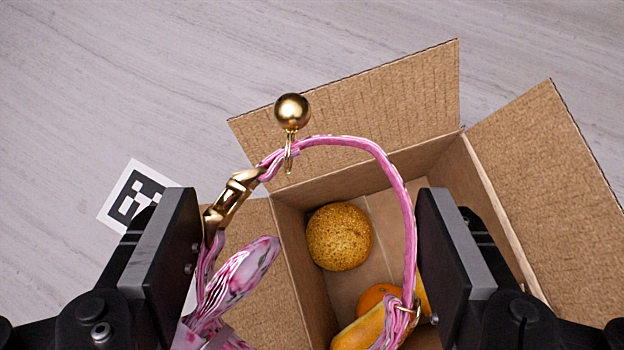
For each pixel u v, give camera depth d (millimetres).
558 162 235
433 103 271
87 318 71
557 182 238
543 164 243
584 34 456
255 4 532
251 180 116
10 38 586
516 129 254
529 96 241
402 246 437
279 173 293
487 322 72
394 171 115
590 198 223
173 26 545
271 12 526
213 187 492
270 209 307
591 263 230
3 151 550
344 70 494
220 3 541
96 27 565
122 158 519
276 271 288
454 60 249
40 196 527
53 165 533
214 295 94
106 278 87
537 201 252
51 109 551
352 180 355
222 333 112
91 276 495
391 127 280
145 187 506
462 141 303
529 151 250
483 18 479
